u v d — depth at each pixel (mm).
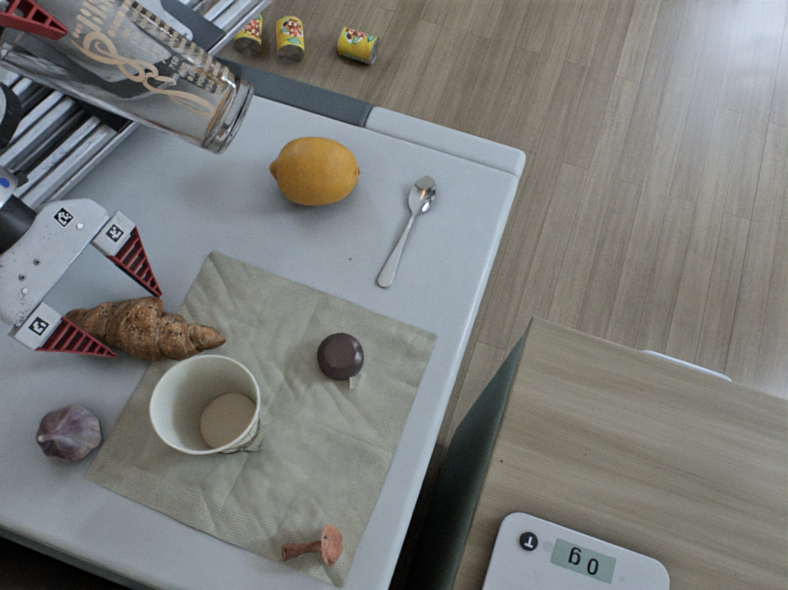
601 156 1796
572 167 1783
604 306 1651
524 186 1761
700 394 703
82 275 709
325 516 631
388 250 725
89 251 719
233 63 806
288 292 706
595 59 1905
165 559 616
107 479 638
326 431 656
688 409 697
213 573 613
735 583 641
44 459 644
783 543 654
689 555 649
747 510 664
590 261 1692
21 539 699
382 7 1954
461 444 1131
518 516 641
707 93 1873
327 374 662
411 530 1466
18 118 555
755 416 696
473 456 861
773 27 1958
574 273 1680
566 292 1662
